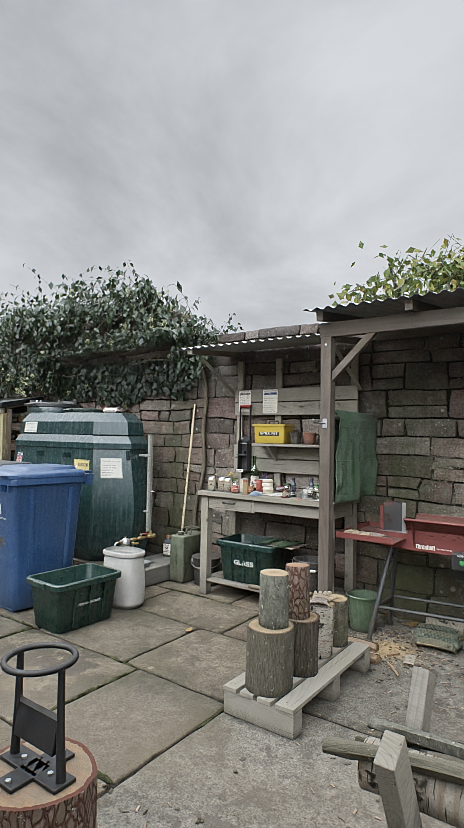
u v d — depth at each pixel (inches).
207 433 201.12
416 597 152.51
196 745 88.05
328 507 130.83
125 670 115.57
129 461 191.24
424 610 150.65
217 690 107.31
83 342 225.97
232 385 194.73
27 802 51.28
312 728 93.89
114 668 116.37
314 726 94.56
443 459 149.73
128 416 197.65
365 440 150.75
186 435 206.39
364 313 147.51
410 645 132.85
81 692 105.40
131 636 135.03
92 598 142.46
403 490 156.01
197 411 203.70
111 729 92.20
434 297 119.57
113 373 235.04
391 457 158.56
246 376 190.93
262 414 183.53
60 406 217.87
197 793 76.22
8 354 272.52
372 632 134.29
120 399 229.15
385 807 33.17
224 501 169.33
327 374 132.57
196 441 203.41
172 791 76.56
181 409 209.52
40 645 59.87
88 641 131.35
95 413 194.98
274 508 158.31
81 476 163.95
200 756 85.03
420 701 41.69
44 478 154.17
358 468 144.66
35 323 228.39
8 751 58.63
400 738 32.89
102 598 145.23
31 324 216.10
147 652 126.39
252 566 164.41
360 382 165.55
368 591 148.00
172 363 209.55
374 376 162.77
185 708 99.86
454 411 148.79
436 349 152.19
